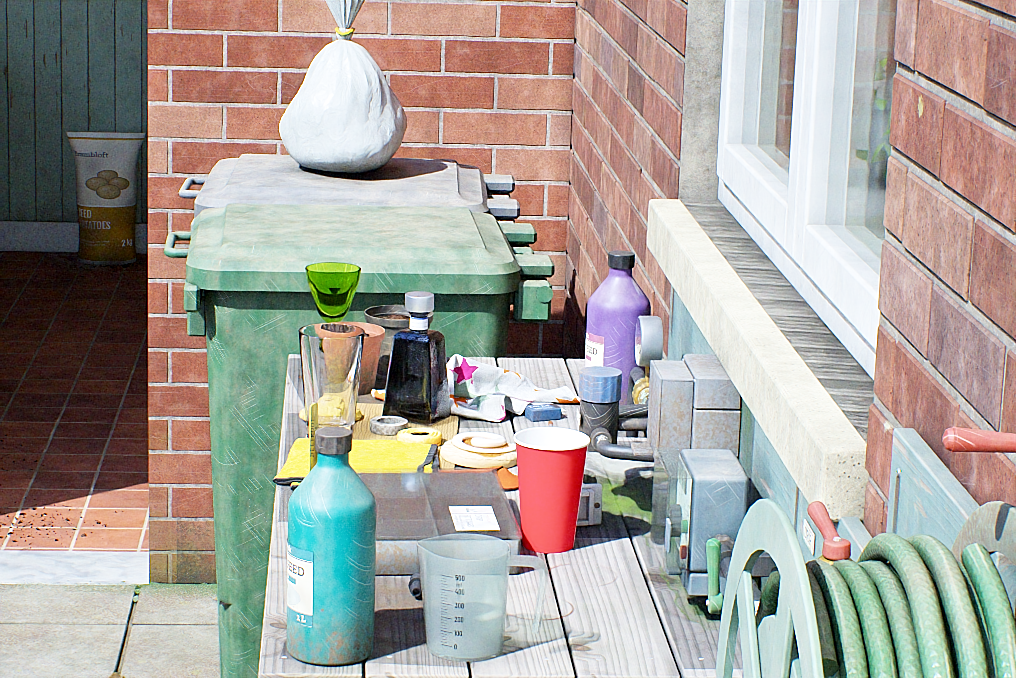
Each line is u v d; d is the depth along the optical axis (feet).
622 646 8.289
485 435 10.548
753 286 9.446
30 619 16.310
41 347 23.769
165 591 16.930
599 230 14.629
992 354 5.835
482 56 16.385
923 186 6.545
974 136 6.030
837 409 7.642
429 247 12.780
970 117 6.094
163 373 16.745
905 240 6.740
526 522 9.256
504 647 8.243
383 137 14.657
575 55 16.306
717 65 11.209
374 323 11.787
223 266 12.509
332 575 7.928
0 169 28.118
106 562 17.460
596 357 11.116
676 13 11.411
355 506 7.914
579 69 16.018
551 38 16.388
